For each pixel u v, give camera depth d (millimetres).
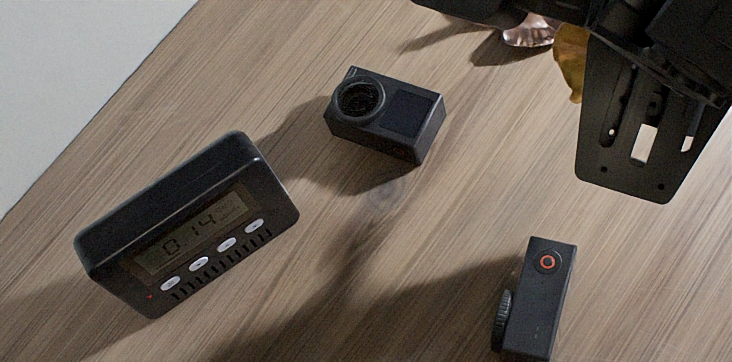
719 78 242
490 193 566
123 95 656
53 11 577
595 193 553
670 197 367
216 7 677
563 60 476
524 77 599
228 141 509
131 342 568
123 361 563
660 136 364
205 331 561
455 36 624
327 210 583
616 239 538
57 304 590
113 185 623
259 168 508
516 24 351
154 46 673
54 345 577
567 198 555
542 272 491
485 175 573
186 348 559
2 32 553
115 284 511
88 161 636
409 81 615
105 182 625
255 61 647
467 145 585
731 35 238
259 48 652
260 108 628
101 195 621
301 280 564
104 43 629
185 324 566
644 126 567
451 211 566
